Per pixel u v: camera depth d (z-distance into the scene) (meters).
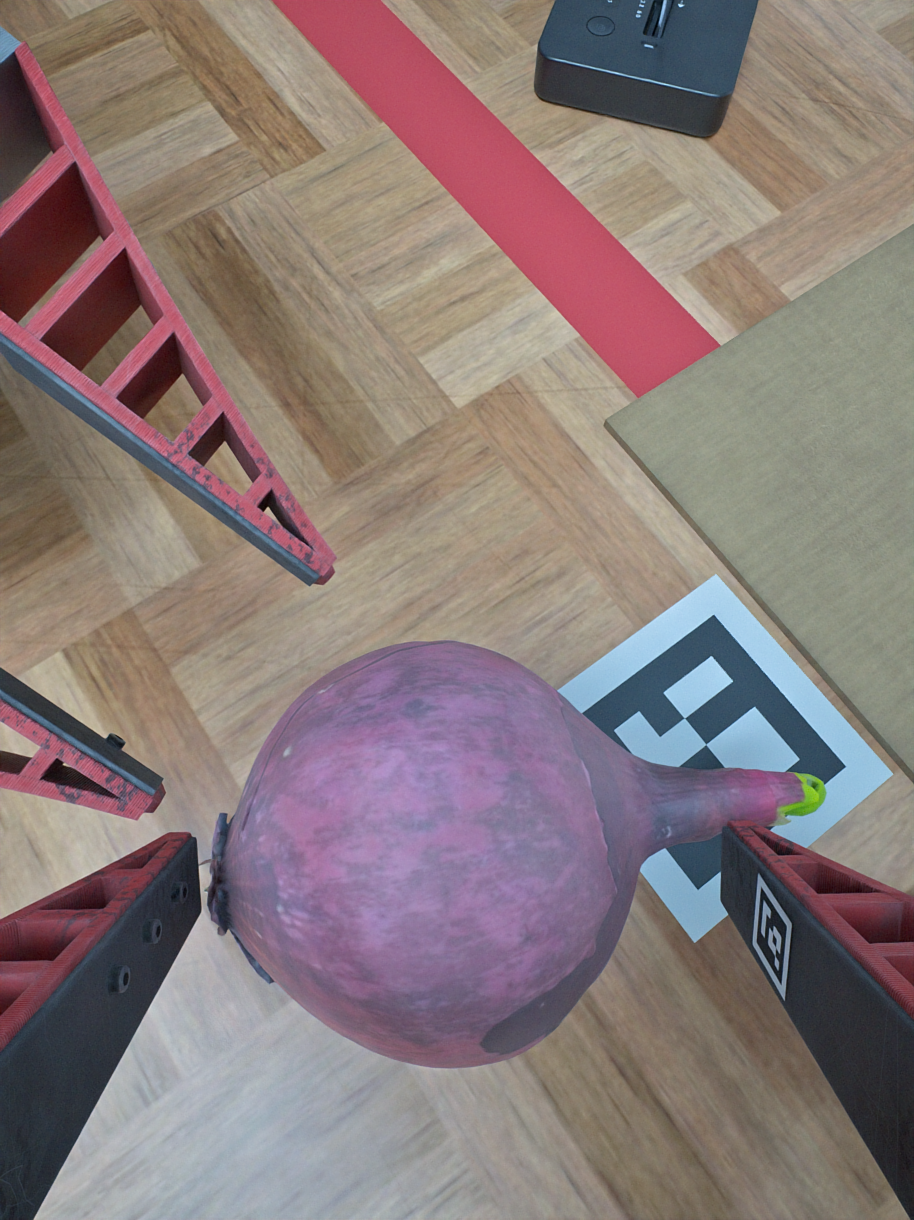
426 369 0.261
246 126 0.296
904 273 0.269
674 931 0.206
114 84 0.303
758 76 0.305
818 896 0.108
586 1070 0.196
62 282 0.272
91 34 0.311
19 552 0.240
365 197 0.285
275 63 0.306
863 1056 0.090
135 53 0.308
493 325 0.267
